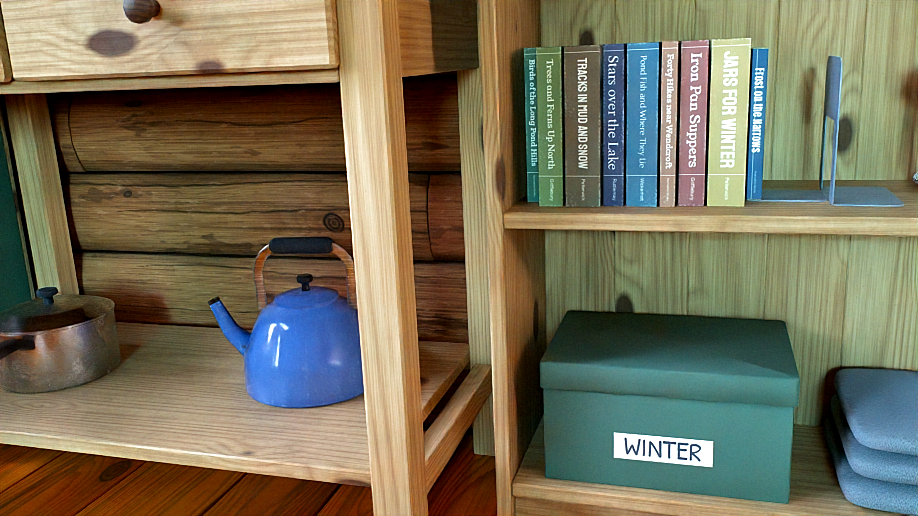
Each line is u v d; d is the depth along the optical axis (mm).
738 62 915
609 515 1058
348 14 795
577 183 989
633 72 944
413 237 1357
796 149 1106
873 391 1042
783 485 988
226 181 1443
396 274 850
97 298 1301
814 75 1078
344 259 1148
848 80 1068
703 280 1186
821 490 1020
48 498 1263
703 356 1030
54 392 1205
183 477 1308
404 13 886
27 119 1429
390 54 811
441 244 1348
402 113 848
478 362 1294
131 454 1029
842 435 1031
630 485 1046
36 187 1460
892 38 1041
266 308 1160
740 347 1054
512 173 1025
